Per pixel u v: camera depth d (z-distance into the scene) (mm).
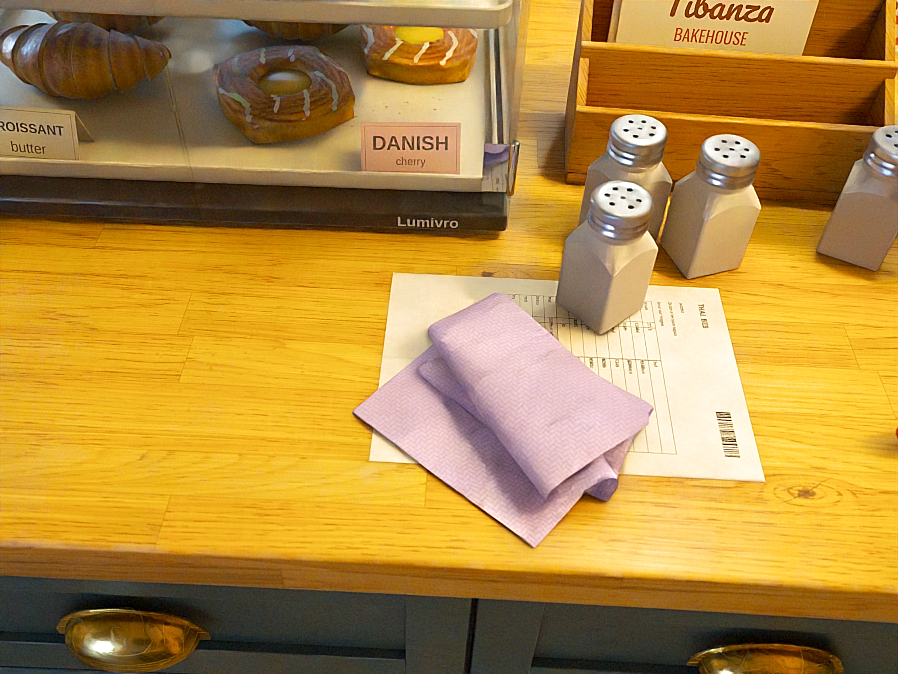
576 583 494
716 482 528
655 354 596
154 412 551
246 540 491
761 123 668
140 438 537
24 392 558
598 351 596
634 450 541
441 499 513
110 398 557
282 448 535
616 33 721
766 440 550
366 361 585
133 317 606
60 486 512
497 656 615
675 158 696
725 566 490
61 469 520
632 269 575
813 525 509
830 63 673
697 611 554
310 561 488
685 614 558
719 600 501
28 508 502
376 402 555
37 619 618
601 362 590
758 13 700
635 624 588
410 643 606
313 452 533
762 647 582
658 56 681
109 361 578
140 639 580
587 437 500
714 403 568
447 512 507
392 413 549
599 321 596
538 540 495
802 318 625
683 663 629
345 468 526
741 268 659
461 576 494
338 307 619
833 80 683
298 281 635
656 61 684
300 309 616
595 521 506
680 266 651
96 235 663
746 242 638
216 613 602
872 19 706
